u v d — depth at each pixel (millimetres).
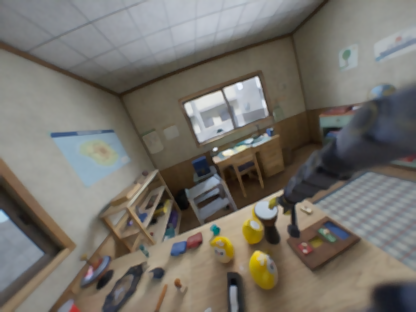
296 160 2232
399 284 55
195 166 2069
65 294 540
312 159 197
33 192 588
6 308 378
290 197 291
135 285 527
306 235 468
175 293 459
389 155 104
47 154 714
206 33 1363
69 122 941
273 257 456
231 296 355
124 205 921
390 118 84
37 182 619
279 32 1904
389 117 85
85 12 703
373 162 117
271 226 482
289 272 393
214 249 509
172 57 1579
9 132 575
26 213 553
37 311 443
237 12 1201
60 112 892
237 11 1187
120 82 1634
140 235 1208
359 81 1478
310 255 402
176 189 2467
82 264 665
